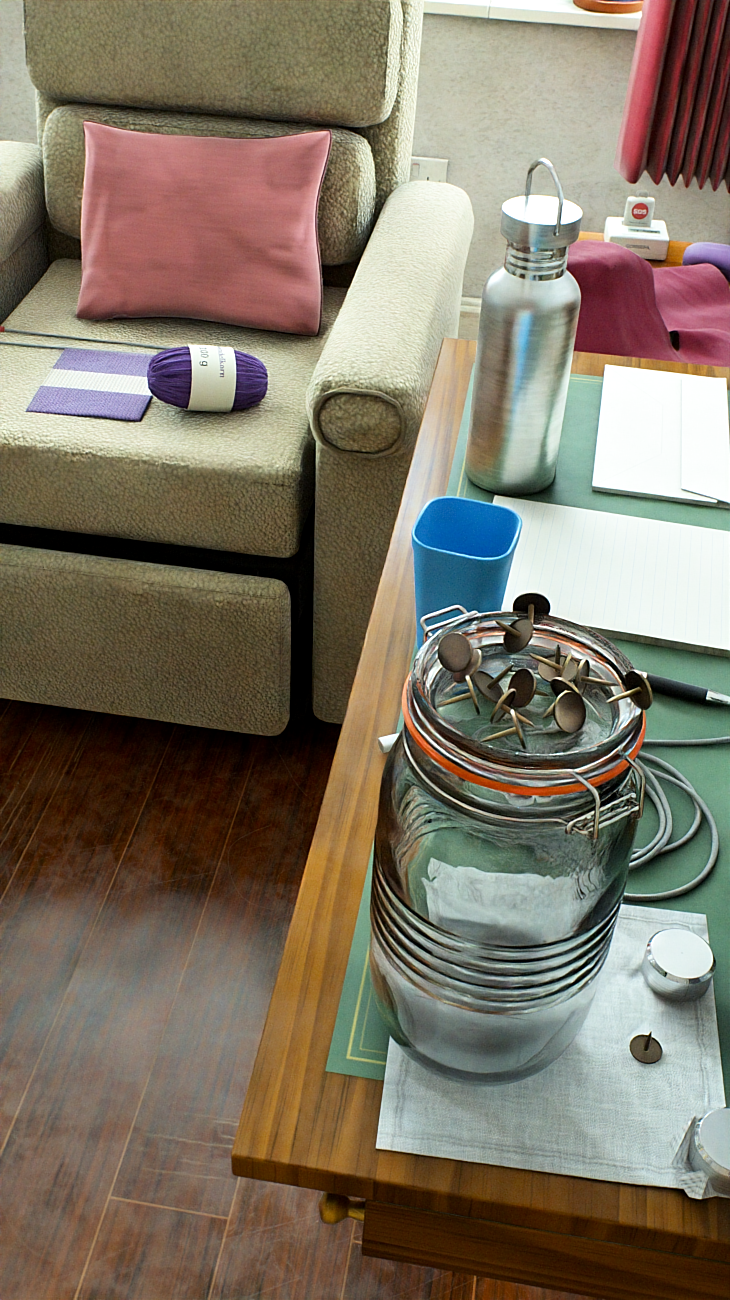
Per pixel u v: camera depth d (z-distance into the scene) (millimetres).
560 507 990
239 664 1662
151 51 1794
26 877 1642
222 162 1754
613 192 2591
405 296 1602
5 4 2554
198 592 1606
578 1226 561
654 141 2402
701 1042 626
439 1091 600
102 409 1635
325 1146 577
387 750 771
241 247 1768
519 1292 1259
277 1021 628
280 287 1783
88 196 1792
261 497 1569
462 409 1122
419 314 1577
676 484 1028
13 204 1869
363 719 802
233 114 1850
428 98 2536
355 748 781
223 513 1588
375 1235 594
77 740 1843
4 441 1586
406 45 1826
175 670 1683
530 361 938
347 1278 1262
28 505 1626
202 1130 1379
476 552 837
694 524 991
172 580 1611
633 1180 569
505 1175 570
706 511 1006
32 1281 1248
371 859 711
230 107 1828
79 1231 1288
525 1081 605
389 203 1872
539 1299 1254
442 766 482
